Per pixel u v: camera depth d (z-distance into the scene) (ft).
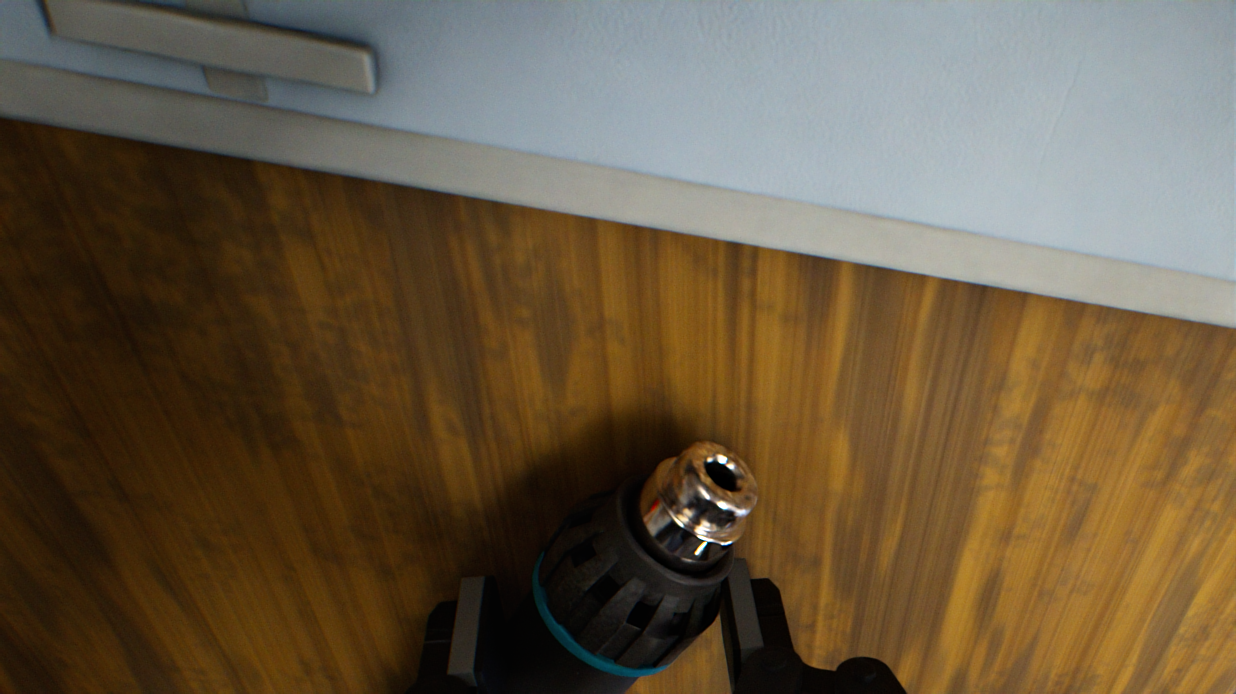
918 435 0.747
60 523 0.767
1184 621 0.931
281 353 0.665
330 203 0.590
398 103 0.476
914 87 0.484
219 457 0.727
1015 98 0.491
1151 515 0.824
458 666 0.679
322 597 0.844
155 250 0.606
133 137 0.479
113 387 0.677
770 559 0.839
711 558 0.701
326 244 0.609
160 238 0.601
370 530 0.790
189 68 0.460
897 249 0.542
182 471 0.735
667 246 0.623
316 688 0.937
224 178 0.576
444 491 0.763
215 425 0.706
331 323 0.650
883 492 0.789
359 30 0.452
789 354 0.687
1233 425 0.756
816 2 0.455
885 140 0.502
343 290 0.633
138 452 0.720
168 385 0.679
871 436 0.745
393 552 0.809
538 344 0.671
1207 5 0.465
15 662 0.887
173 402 0.689
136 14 0.431
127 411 0.693
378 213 0.597
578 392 0.701
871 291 0.654
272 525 0.780
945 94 0.487
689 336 0.672
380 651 0.902
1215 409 0.744
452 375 0.685
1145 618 0.925
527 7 0.450
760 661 0.700
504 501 0.774
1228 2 0.464
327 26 0.451
